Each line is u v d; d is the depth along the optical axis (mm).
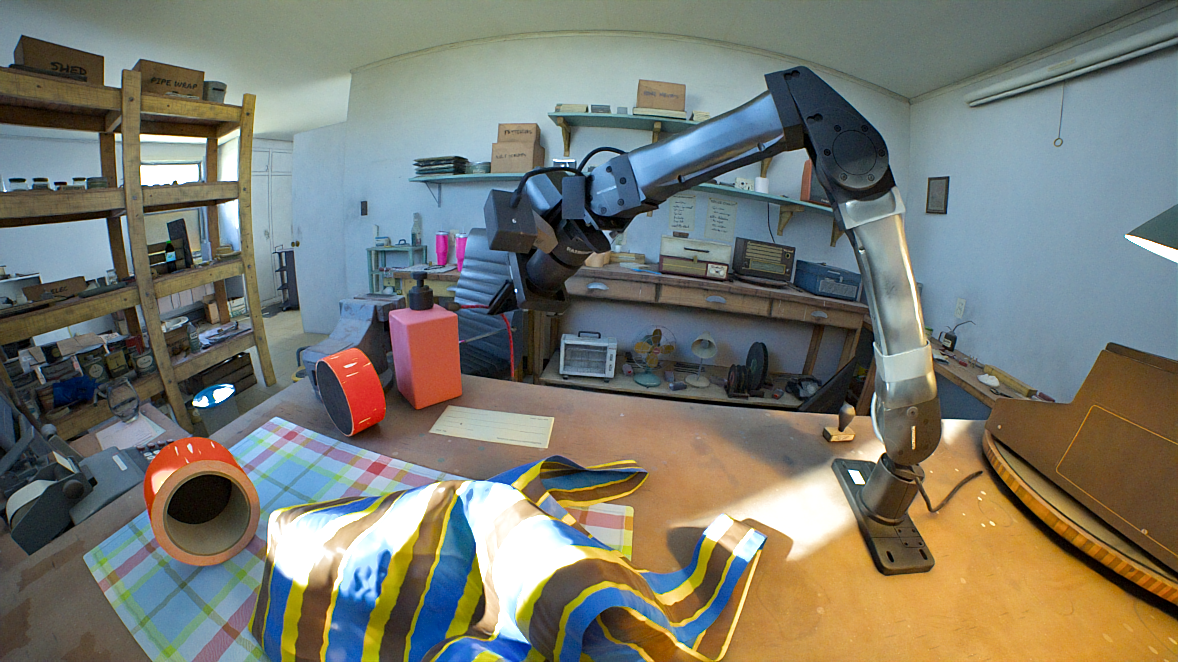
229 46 1104
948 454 356
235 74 1452
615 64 1868
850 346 1721
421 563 178
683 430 459
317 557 154
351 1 1140
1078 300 560
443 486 200
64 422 575
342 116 3211
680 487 352
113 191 716
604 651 150
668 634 154
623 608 122
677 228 2174
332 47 1591
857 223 231
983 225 1080
